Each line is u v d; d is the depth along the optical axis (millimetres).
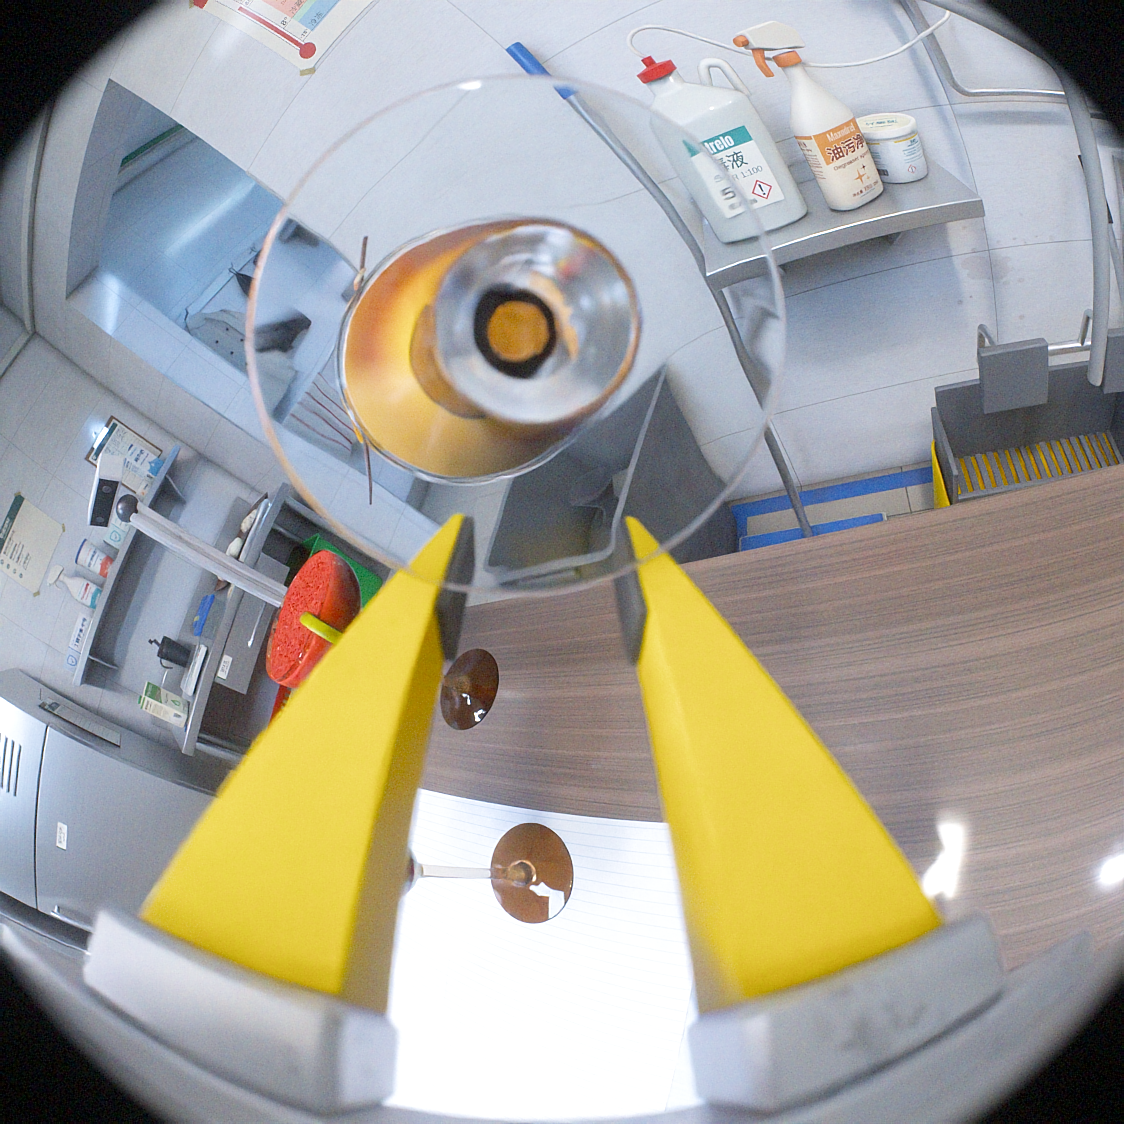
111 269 1188
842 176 407
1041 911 102
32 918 346
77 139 306
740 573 323
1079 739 133
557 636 402
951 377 787
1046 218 367
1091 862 93
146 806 846
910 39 229
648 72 373
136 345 1098
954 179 350
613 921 252
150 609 1429
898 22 211
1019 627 185
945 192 355
